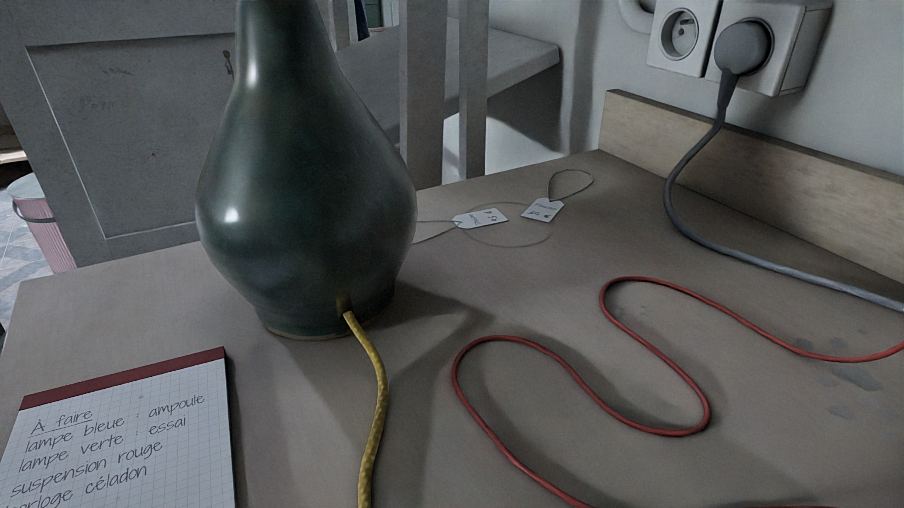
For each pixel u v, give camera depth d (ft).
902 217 1.285
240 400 1.013
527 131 2.635
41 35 4.869
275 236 0.947
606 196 1.760
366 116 1.043
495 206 1.704
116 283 1.350
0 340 5.695
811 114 1.463
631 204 1.708
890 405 0.994
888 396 1.013
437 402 1.004
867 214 1.348
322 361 1.101
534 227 1.584
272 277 0.988
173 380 1.035
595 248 1.478
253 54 0.921
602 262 1.416
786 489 0.848
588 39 2.114
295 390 1.033
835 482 0.859
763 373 1.064
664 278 1.351
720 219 1.617
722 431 0.944
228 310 1.251
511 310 1.242
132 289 1.327
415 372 1.072
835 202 1.406
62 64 5.066
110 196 5.771
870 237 1.355
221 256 1.004
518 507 0.823
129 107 5.458
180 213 6.169
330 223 0.959
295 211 0.942
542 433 0.942
